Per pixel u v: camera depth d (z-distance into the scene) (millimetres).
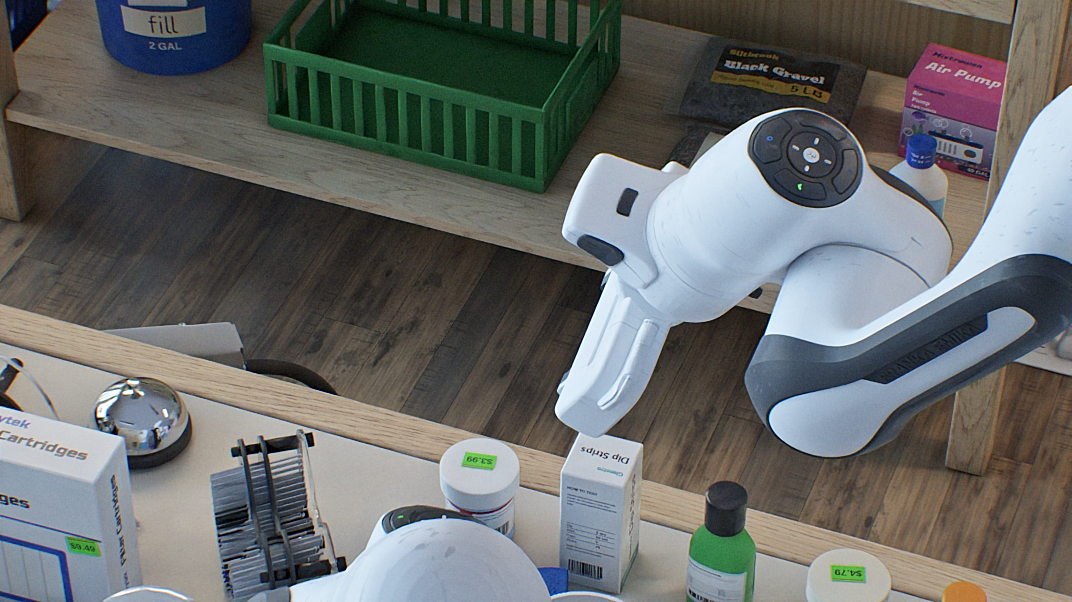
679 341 3637
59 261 3747
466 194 3551
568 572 2089
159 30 3676
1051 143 1514
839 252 1674
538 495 2166
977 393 3361
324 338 3635
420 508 1559
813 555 2120
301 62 3556
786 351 1641
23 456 1940
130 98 3698
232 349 2548
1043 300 1523
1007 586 2097
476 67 3751
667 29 3831
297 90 3707
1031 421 3528
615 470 2020
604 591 2090
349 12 3824
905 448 3488
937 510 3406
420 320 3663
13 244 3773
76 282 3715
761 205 1631
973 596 1926
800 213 1626
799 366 1631
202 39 3702
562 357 3611
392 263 3751
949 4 3008
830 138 1643
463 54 3773
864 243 1670
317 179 3572
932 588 2095
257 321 3659
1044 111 1545
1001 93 3510
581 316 3673
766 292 3411
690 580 2054
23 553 2003
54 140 3949
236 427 2221
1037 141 1528
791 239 1650
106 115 3669
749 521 2146
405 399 3547
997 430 3514
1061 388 3575
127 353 2286
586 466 2022
